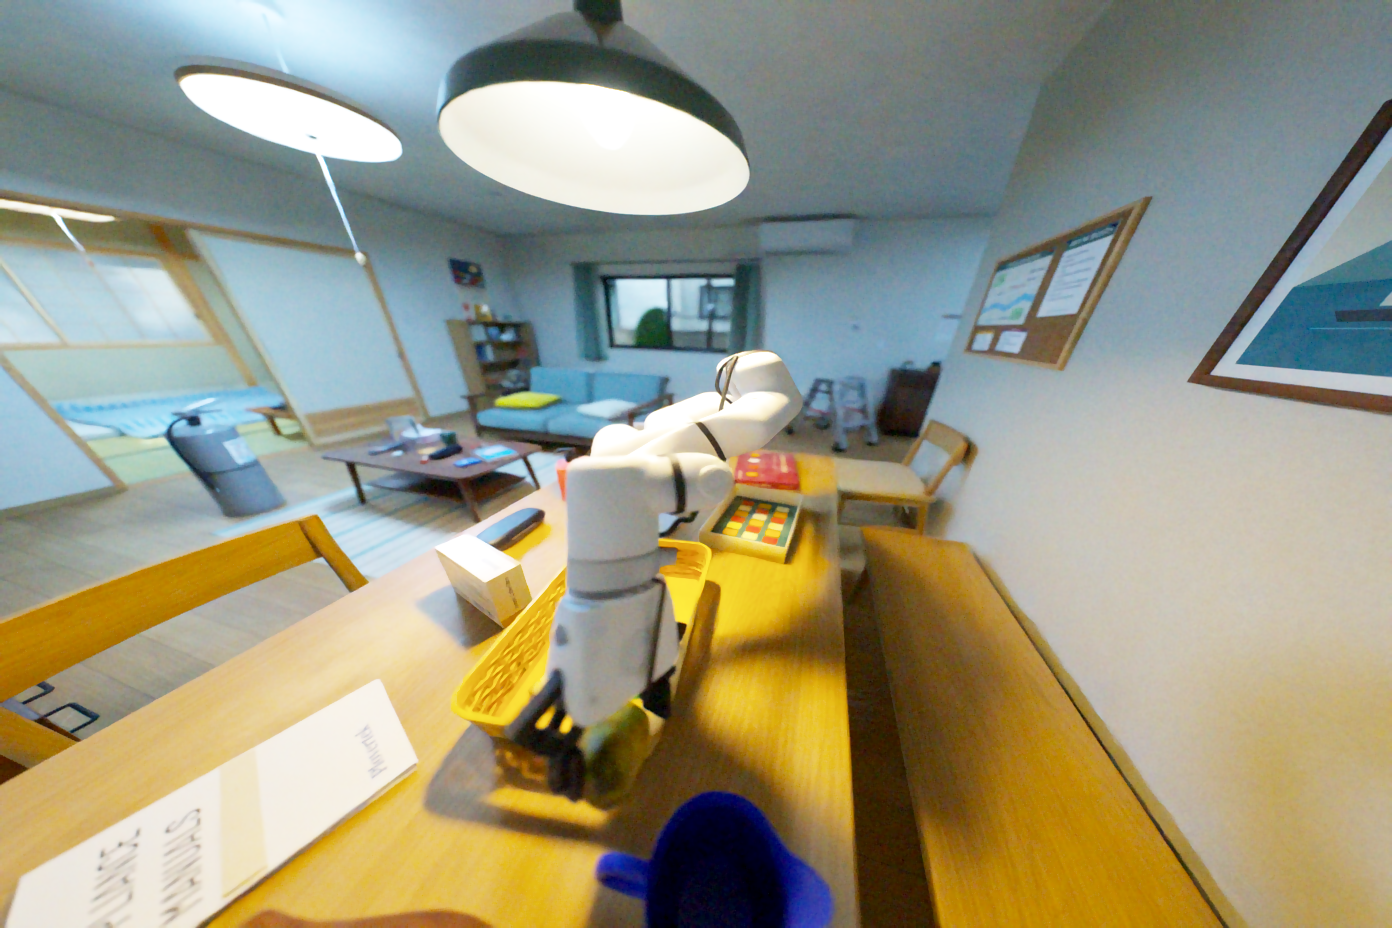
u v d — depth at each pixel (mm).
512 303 4254
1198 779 508
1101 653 691
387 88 1500
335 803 323
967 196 2493
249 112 1122
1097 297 857
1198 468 579
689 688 444
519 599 530
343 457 1743
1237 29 643
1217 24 683
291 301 2527
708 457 339
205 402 1687
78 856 288
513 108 418
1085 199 976
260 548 667
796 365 3795
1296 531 454
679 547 618
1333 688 402
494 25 1166
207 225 2126
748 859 293
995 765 563
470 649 488
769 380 491
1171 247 696
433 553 688
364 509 1877
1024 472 1030
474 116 396
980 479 1275
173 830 303
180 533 1636
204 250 2145
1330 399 427
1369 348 408
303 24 1184
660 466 301
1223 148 630
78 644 508
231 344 3952
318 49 1292
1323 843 390
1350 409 426
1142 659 613
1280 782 429
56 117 1682
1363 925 357
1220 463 550
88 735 848
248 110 1111
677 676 378
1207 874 480
